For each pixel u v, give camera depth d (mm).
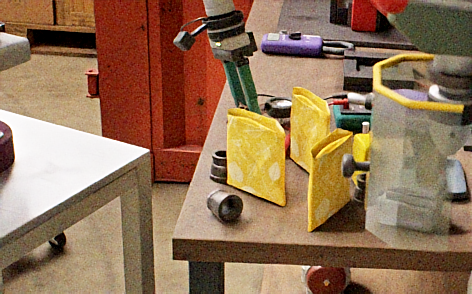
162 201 3326
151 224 1681
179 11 3209
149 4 3161
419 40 871
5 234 1338
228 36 1597
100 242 3046
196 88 3339
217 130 1776
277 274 2609
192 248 1427
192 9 3215
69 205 1455
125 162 1572
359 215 1534
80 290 2799
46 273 2861
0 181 1474
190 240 1421
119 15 3165
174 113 3355
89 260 2947
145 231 1669
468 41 875
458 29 869
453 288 2630
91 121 3865
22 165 1528
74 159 1564
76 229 3103
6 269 2859
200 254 1433
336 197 1505
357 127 1823
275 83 2019
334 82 2058
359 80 2014
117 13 3162
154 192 3379
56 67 4356
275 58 2158
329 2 2550
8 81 4155
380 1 764
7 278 2818
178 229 1440
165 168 3420
